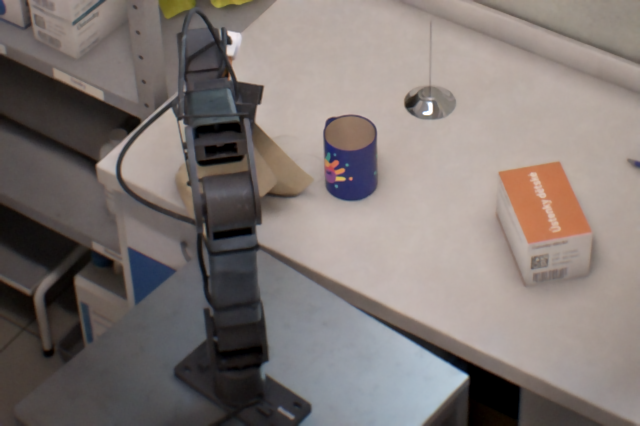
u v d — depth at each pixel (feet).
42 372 11.529
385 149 8.837
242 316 7.192
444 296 8.040
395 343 7.763
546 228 7.985
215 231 6.706
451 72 9.309
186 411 7.476
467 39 9.528
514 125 8.967
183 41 6.928
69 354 11.457
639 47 9.043
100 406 7.503
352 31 9.598
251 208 6.639
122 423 7.429
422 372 7.629
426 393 7.536
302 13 9.732
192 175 6.648
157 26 9.017
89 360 7.708
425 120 9.008
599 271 8.149
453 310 7.971
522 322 7.907
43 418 7.455
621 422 7.492
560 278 8.096
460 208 8.494
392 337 7.791
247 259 6.947
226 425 7.414
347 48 9.482
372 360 7.687
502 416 9.876
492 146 8.843
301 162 8.770
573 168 8.706
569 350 7.771
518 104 9.096
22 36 9.817
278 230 8.393
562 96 9.141
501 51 9.442
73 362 7.700
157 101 9.254
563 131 8.925
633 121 8.977
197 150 6.709
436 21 9.657
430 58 8.931
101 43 9.757
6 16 9.887
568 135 8.900
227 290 7.084
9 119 11.201
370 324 7.854
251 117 7.969
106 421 7.438
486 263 8.201
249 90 7.979
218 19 9.914
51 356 11.633
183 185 8.425
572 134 8.905
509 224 8.208
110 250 10.292
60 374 7.647
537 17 9.340
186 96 7.323
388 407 7.478
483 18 9.498
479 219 8.432
